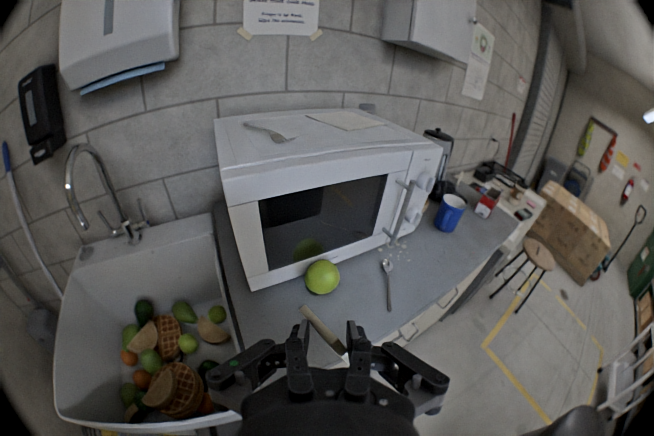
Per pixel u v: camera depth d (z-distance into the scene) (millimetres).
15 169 185
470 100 1019
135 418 284
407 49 676
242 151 332
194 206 649
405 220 539
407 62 712
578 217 1408
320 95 650
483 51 842
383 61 670
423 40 522
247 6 395
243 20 416
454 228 618
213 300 735
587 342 811
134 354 451
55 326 365
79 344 282
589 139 1979
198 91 473
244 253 345
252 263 367
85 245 464
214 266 665
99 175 420
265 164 302
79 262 406
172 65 398
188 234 588
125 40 230
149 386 367
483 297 1404
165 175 546
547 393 647
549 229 1775
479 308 1326
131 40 238
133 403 317
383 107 789
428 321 900
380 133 466
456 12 494
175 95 446
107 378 323
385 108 796
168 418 353
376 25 574
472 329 1193
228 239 539
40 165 264
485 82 993
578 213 1484
